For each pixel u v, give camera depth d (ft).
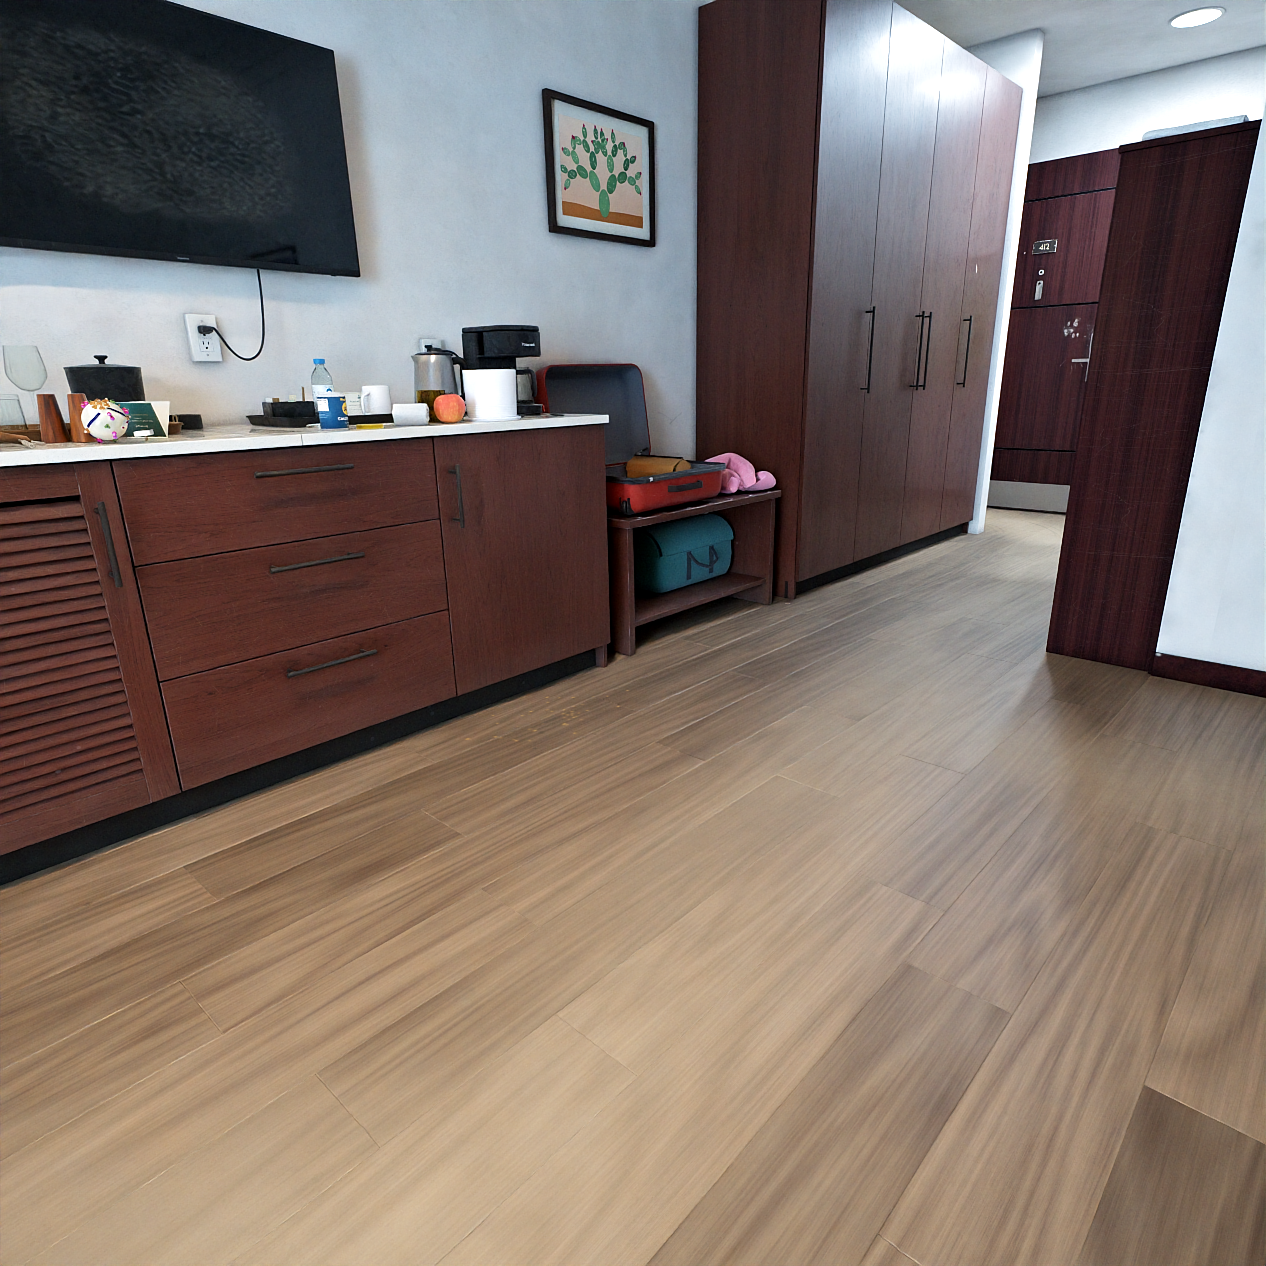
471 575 7.525
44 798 5.354
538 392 9.680
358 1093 3.802
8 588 5.002
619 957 4.644
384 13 7.762
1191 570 8.293
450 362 8.032
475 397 7.442
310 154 7.275
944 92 12.082
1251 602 8.025
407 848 5.757
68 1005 4.382
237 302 7.291
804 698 8.275
